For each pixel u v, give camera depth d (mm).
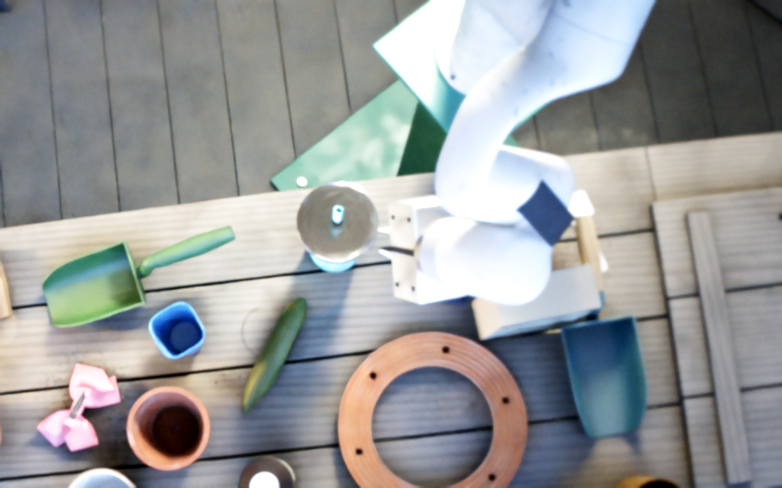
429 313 1467
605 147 2305
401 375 1461
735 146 1436
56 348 1533
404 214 1153
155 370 1510
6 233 1566
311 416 1471
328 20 2431
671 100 2298
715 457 1368
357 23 2420
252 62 2442
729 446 1356
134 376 1513
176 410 1491
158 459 1420
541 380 1434
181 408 1490
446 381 1452
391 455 1449
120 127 2465
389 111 2370
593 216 1453
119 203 2450
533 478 1418
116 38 2496
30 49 2522
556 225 1017
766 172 1425
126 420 1505
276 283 1502
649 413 1407
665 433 1401
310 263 1499
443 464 1438
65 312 1534
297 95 2417
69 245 1551
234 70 2445
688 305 1400
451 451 1439
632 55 2323
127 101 2471
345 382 1470
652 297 1427
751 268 1393
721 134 2272
